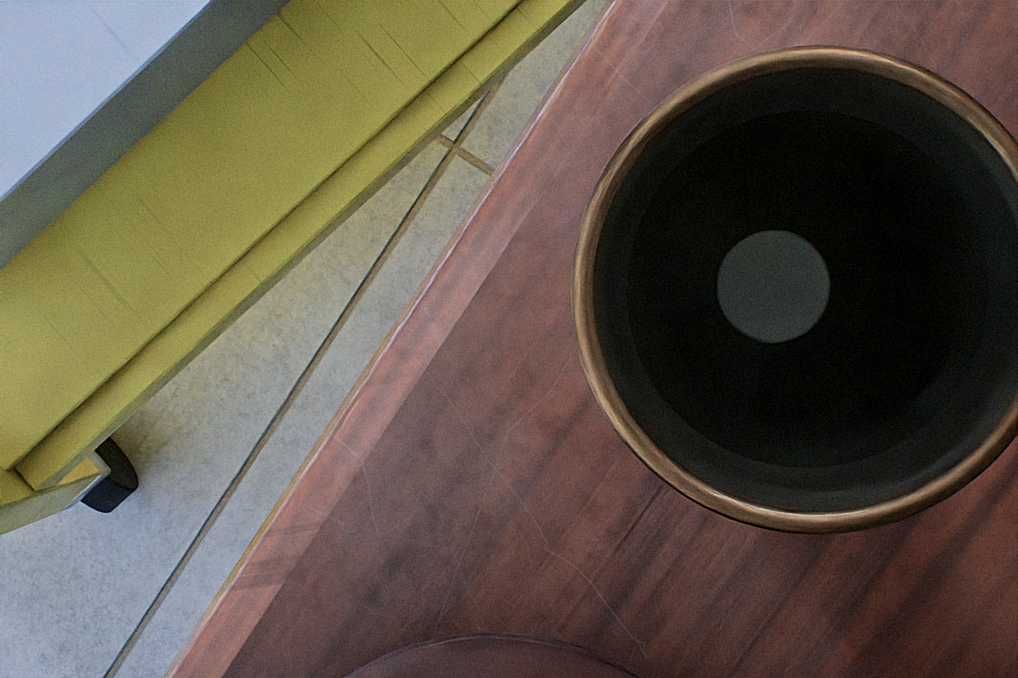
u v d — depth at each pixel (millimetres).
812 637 281
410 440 286
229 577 301
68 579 1220
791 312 238
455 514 286
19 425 992
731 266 239
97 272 985
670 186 186
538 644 266
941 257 193
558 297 283
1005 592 278
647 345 189
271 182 974
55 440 1002
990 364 175
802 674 282
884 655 280
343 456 289
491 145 1183
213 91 976
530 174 284
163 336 995
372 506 287
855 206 210
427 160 1187
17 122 883
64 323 988
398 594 287
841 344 222
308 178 972
